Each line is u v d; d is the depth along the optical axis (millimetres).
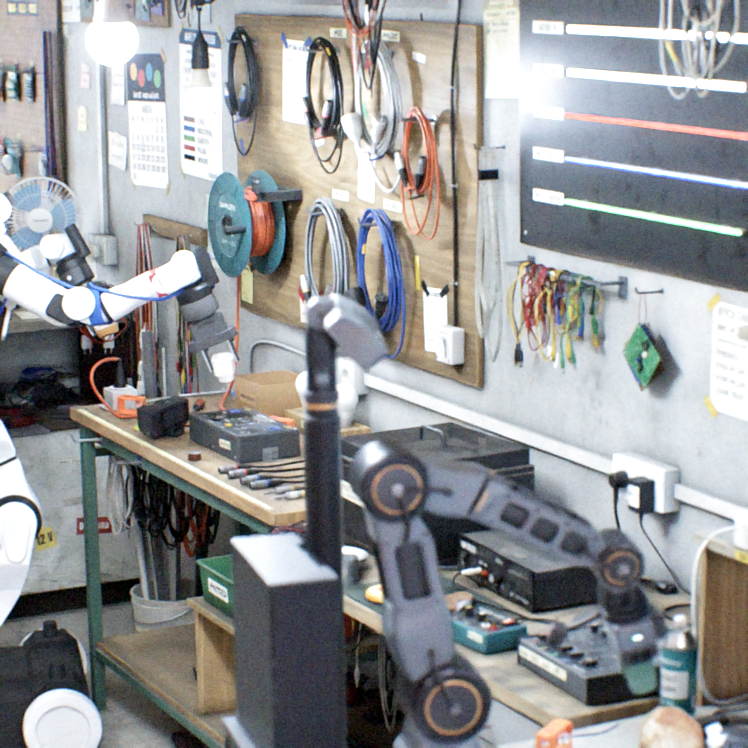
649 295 4198
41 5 7120
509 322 4682
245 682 2898
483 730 3739
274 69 5565
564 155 4392
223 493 4849
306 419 2973
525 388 4650
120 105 6616
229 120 5895
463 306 4817
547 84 4421
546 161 4455
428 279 4948
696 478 4119
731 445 4008
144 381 5868
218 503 4936
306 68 5278
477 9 4665
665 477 4151
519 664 3769
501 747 3372
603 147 4262
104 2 3198
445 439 4446
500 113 4625
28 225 6881
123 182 6656
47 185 6783
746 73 3827
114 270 6801
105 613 6739
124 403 5647
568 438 4515
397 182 4973
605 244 4292
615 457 4283
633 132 4164
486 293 4705
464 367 4841
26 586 6627
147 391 5880
